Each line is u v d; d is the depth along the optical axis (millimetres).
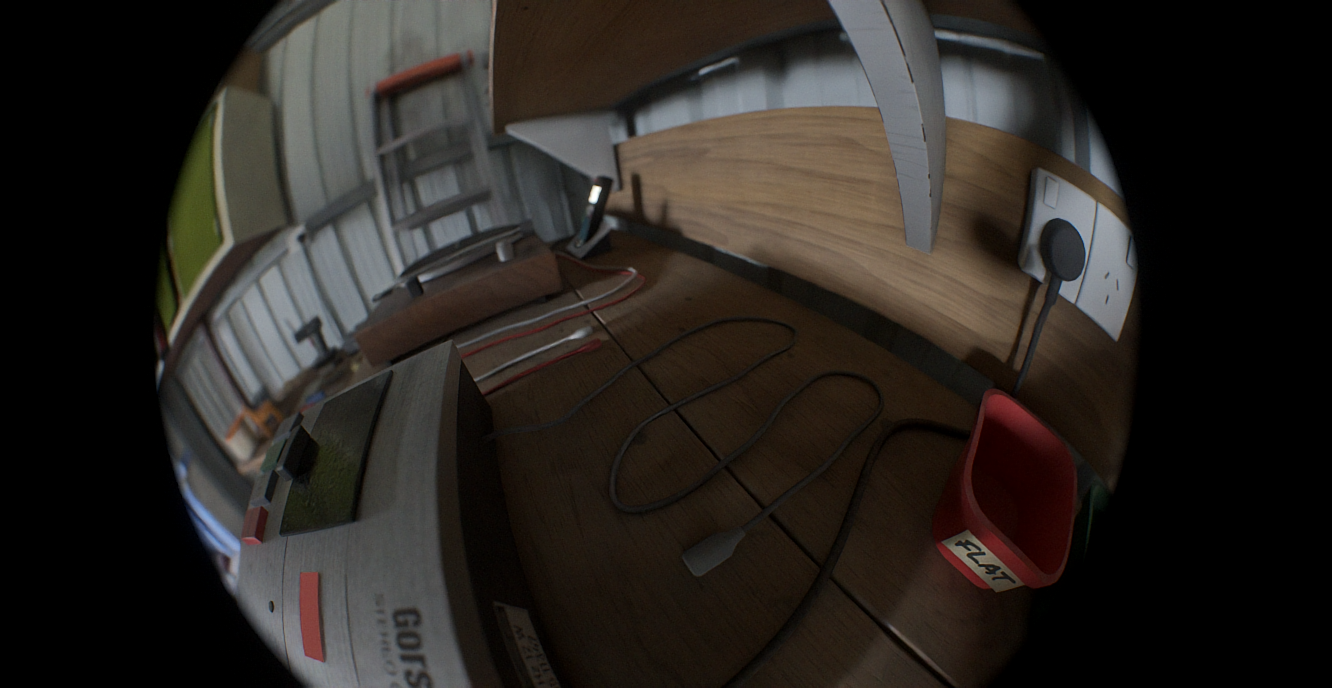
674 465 174
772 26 160
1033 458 51
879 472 134
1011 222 81
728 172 352
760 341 270
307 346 653
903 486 119
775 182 293
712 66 339
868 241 220
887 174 172
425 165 677
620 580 114
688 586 108
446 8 409
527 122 477
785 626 75
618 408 224
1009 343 105
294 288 547
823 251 274
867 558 93
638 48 229
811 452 162
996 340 118
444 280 359
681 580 111
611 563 123
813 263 293
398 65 464
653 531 138
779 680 53
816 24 156
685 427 200
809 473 150
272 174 269
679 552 125
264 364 489
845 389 200
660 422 207
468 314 343
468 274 355
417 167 664
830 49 180
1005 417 80
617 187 648
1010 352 104
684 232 508
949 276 152
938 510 85
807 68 222
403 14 322
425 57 499
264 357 485
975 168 94
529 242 448
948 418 142
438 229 852
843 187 220
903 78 56
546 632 86
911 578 70
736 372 240
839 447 155
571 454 190
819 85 225
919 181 103
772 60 263
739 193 353
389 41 367
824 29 162
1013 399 76
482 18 513
